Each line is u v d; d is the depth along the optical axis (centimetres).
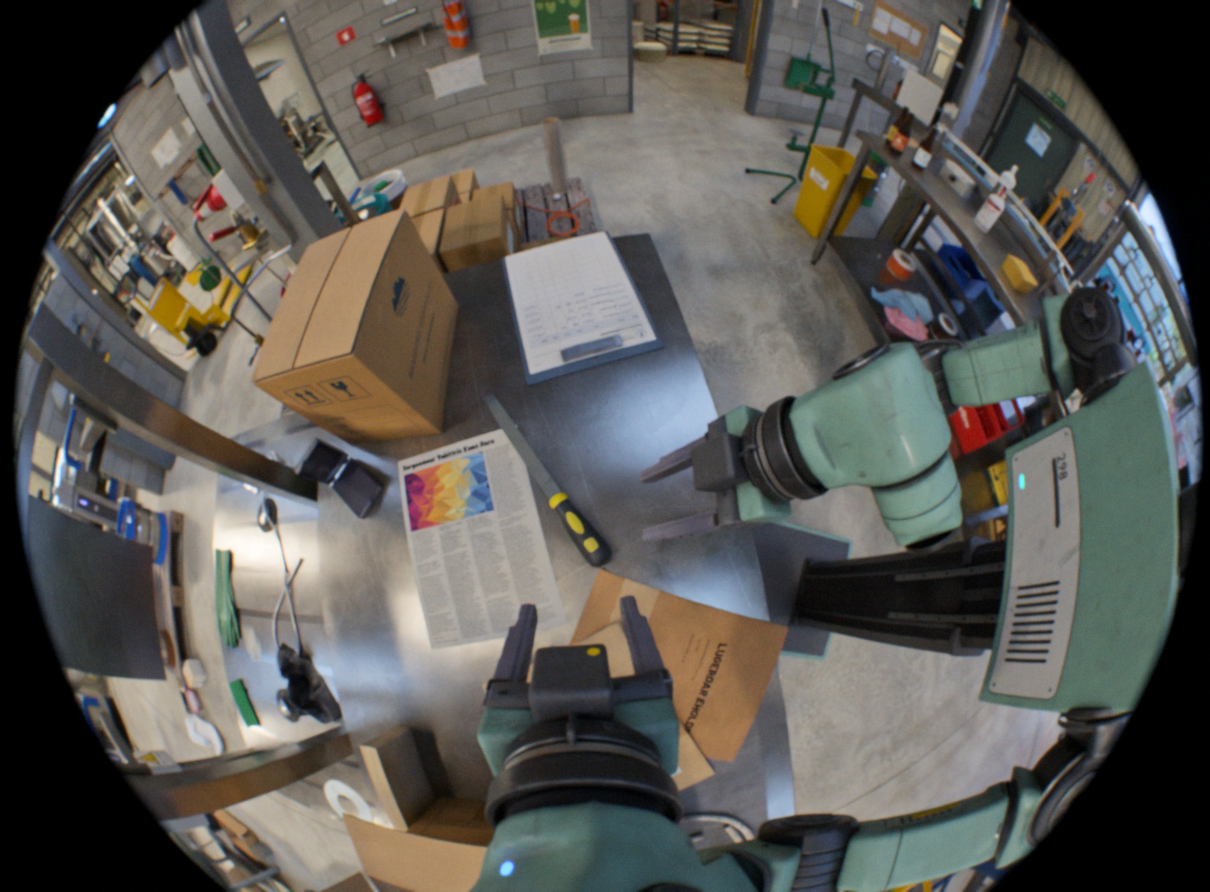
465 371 58.6
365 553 48.2
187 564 118.4
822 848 10.8
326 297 35.7
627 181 199.3
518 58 179.1
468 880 13.6
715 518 26.3
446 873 13.8
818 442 18.6
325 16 72.0
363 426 49.0
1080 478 11.1
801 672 103.6
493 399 56.0
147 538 90.8
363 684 40.4
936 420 13.8
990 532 94.8
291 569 63.7
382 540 49.0
